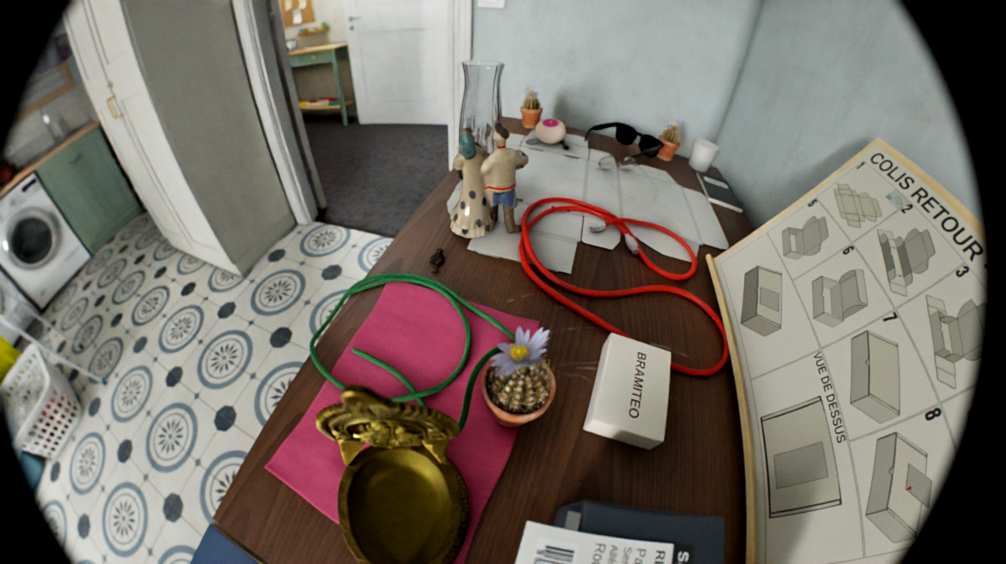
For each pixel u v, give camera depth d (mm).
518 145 680
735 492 213
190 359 1034
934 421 85
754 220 558
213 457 790
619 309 369
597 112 876
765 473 205
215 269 1410
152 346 1041
